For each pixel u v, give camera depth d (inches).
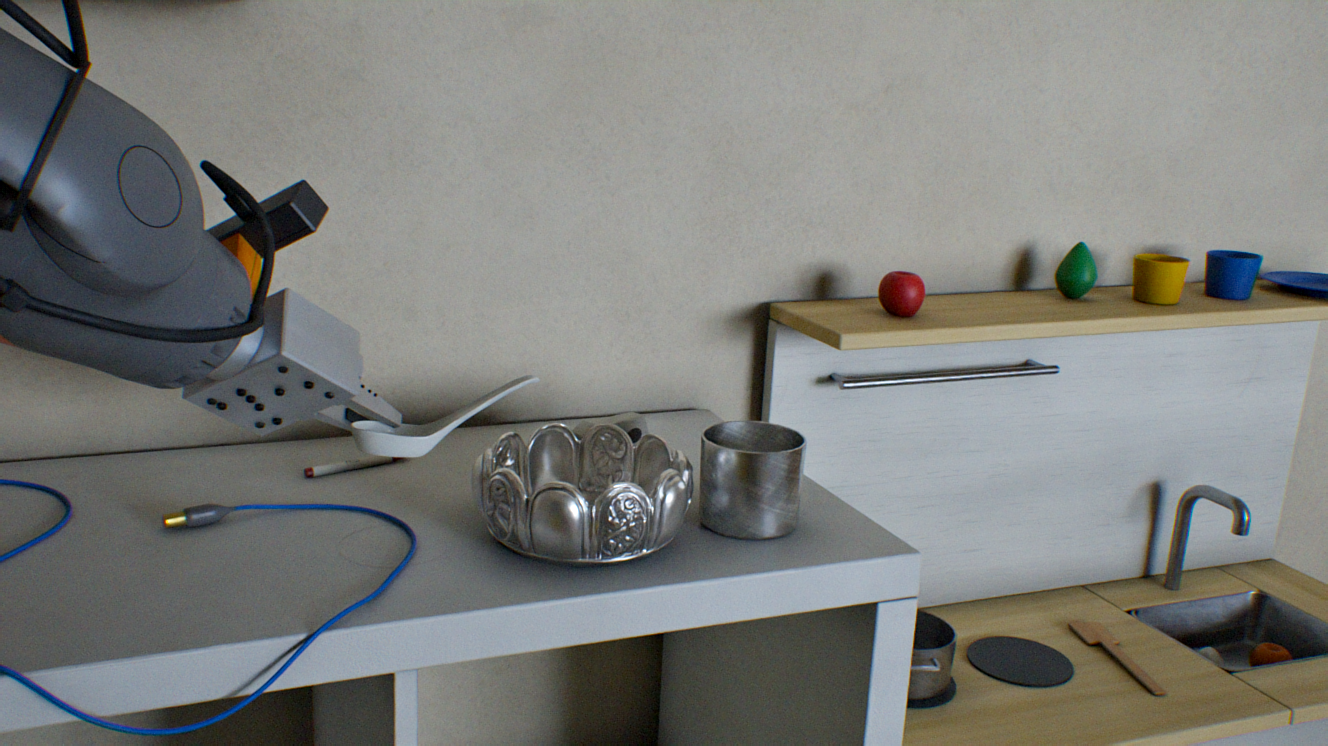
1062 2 52.04
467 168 44.84
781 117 48.81
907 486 54.53
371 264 44.52
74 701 29.33
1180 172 56.74
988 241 53.98
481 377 47.19
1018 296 53.49
